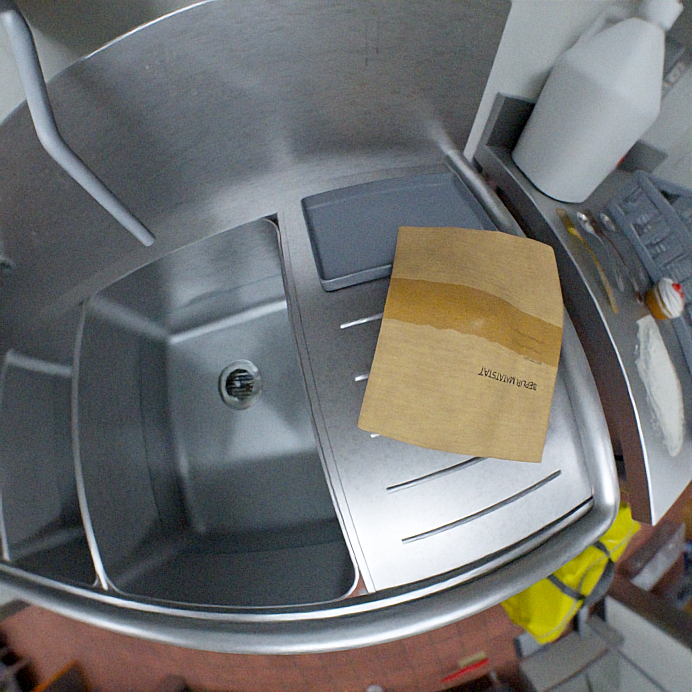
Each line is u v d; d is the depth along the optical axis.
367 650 0.705
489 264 0.236
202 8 0.075
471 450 0.211
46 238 0.181
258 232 0.332
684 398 0.196
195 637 0.127
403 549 0.195
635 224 0.286
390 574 0.187
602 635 0.460
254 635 0.140
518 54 0.172
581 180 0.238
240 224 0.307
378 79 0.191
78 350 0.253
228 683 0.567
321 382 0.244
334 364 0.249
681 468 0.167
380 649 0.707
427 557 0.191
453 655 0.674
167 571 0.229
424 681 0.617
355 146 0.282
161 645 0.606
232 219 0.310
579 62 0.121
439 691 0.583
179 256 0.312
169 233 0.309
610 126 0.147
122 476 0.274
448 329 0.194
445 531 0.199
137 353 0.398
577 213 0.274
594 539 0.157
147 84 0.114
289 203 0.315
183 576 0.221
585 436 0.207
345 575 0.217
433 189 0.314
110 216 0.225
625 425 0.212
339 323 0.261
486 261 0.238
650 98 0.098
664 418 0.190
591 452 0.198
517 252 0.251
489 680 0.584
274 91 0.179
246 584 0.215
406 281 0.215
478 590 0.158
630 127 0.137
